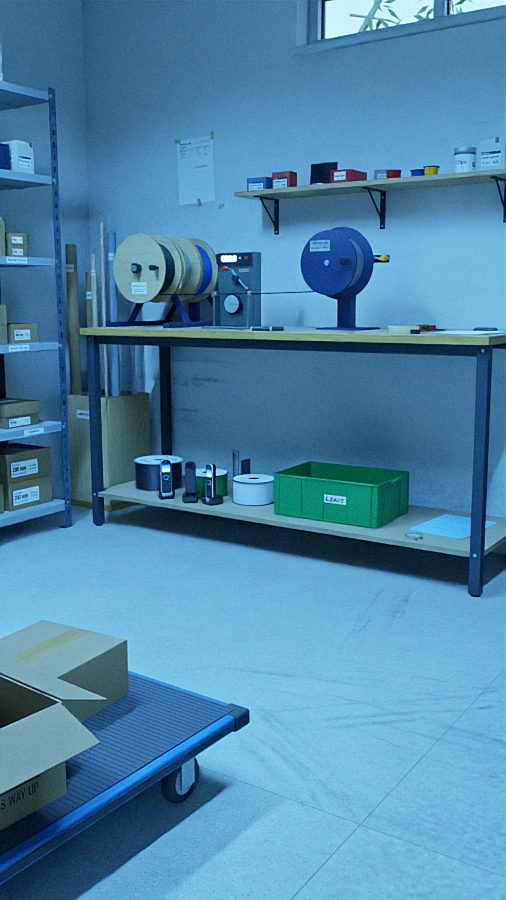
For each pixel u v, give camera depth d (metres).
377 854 1.641
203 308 4.238
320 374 3.928
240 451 4.233
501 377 3.473
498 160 3.204
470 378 3.545
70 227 4.464
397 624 2.796
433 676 2.411
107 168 4.451
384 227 3.656
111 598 3.052
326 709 2.221
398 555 3.546
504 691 2.317
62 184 4.394
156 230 4.331
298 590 3.127
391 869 1.598
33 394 4.358
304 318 3.934
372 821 1.744
